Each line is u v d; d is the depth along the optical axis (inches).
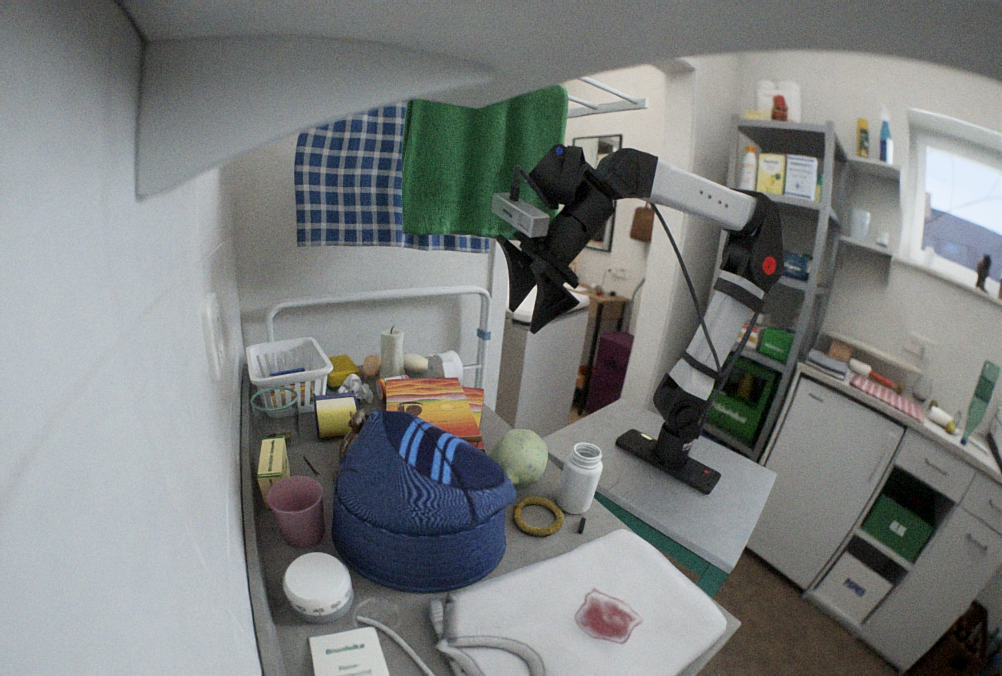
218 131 5.84
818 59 34.69
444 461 14.05
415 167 19.14
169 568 5.03
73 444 3.02
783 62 41.30
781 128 37.69
